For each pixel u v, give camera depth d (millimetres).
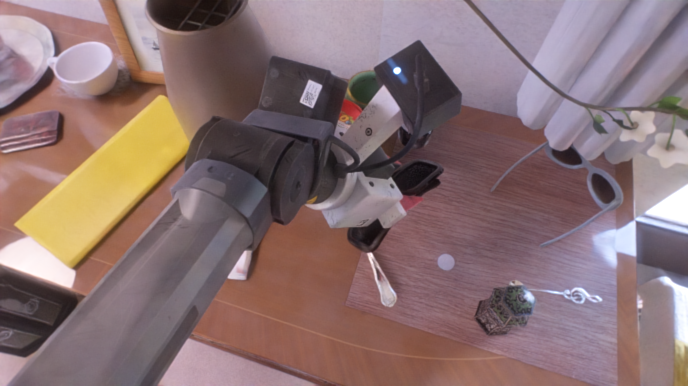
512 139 721
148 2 451
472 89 765
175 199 234
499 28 641
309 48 805
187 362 1337
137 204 667
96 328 178
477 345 553
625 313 573
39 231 639
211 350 1354
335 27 740
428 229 638
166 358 191
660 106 290
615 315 570
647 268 1463
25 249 631
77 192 673
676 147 299
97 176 688
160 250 208
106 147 717
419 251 620
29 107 772
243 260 604
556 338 556
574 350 549
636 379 531
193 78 474
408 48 336
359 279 600
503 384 530
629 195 664
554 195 665
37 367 166
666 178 806
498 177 683
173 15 502
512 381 532
